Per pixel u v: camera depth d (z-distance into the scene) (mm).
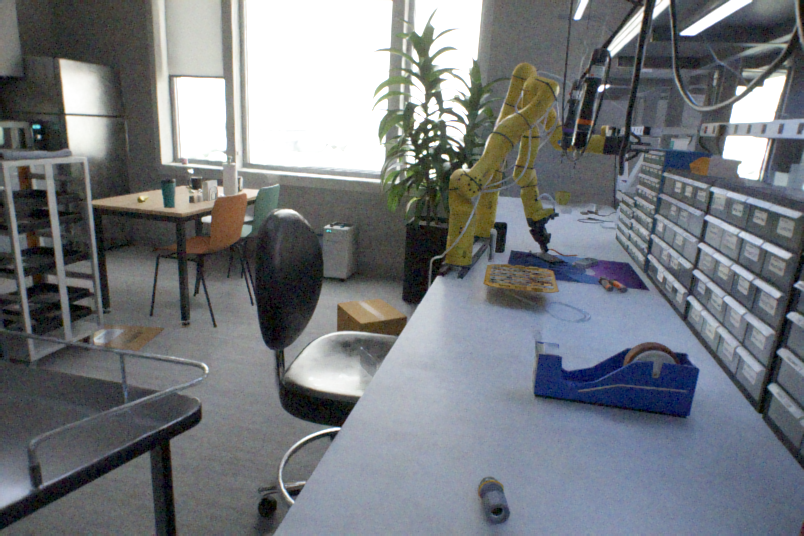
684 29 1315
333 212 4661
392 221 4555
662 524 694
